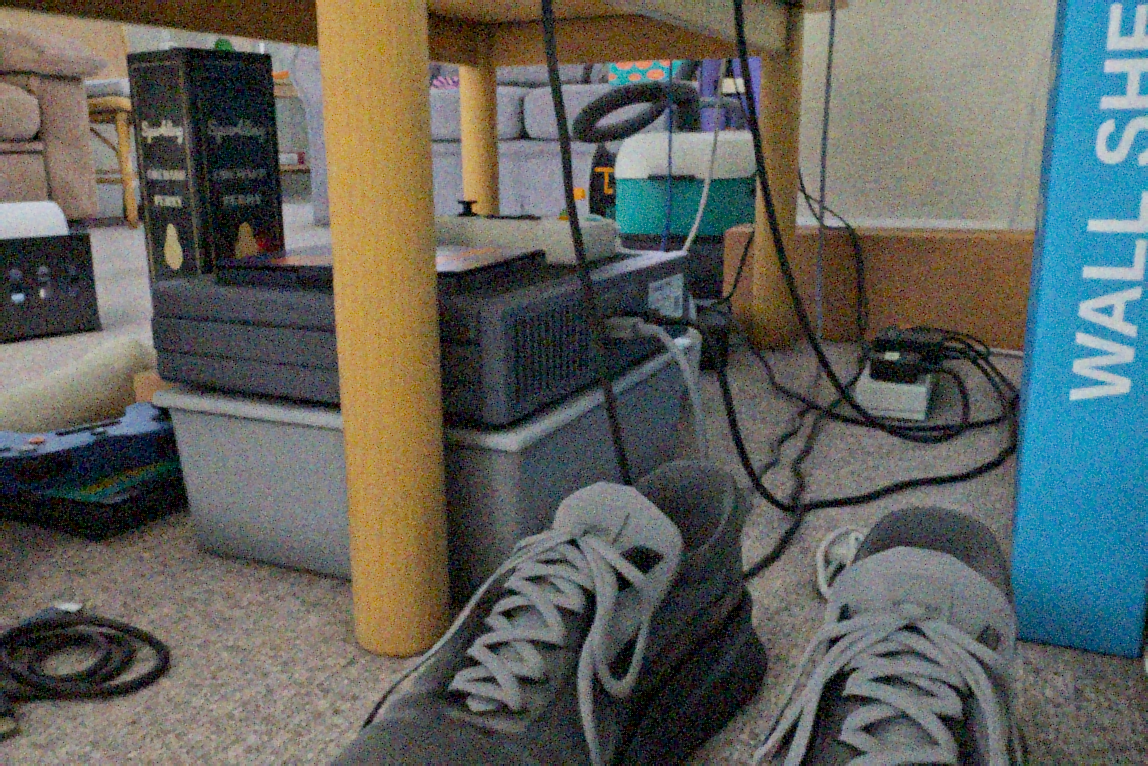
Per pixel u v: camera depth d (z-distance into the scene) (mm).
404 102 483
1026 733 470
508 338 548
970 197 1551
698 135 1796
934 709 321
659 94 1804
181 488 766
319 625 582
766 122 1278
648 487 522
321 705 499
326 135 495
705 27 950
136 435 773
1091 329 509
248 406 628
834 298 1383
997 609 365
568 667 386
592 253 741
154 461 787
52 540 711
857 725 322
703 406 1054
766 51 1209
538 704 373
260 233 888
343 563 633
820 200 1192
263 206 887
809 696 339
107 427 791
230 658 545
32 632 552
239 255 873
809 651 367
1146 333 500
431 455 529
